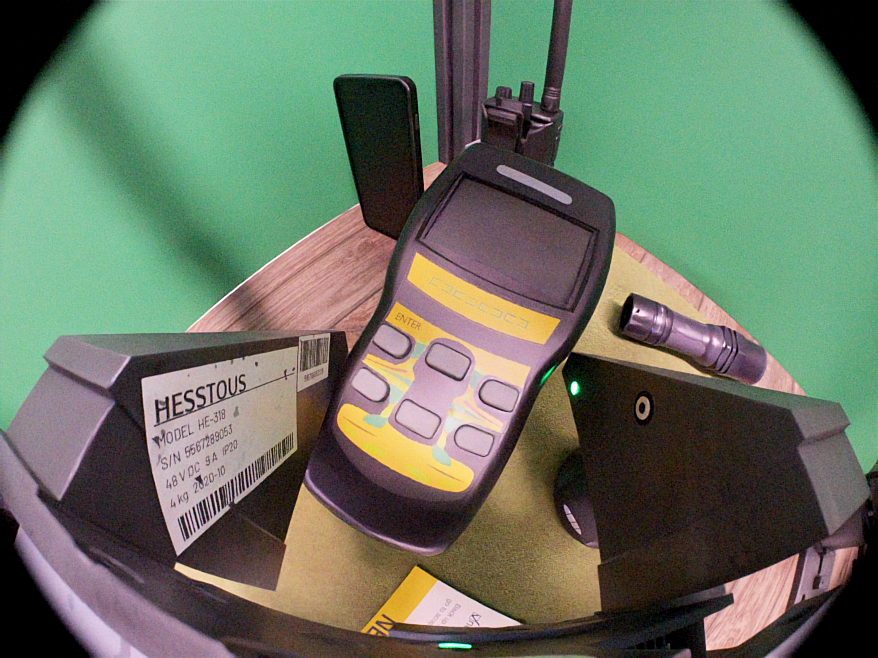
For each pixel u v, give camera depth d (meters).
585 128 0.233
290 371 0.070
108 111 0.085
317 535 0.152
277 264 0.269
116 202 0.126
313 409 0.087
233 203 0.206
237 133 0.172
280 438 0.065
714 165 0.164
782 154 0.110
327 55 0.176
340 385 0.104
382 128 0.183
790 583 0.087
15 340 0.083
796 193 0.116
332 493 0.094
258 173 0.207
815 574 0.074
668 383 0.055
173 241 0.181
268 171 0.213
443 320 0.108
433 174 0.336
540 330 0.106
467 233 0.120
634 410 0.067
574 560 0.140
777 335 0.187
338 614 0.126
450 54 0.234
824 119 0.064
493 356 0.104
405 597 0.132
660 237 0.248
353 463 0.097
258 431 0.056
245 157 0.190
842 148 0.062
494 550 0.147
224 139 0.167
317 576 0.138
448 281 0.111
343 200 0.292
